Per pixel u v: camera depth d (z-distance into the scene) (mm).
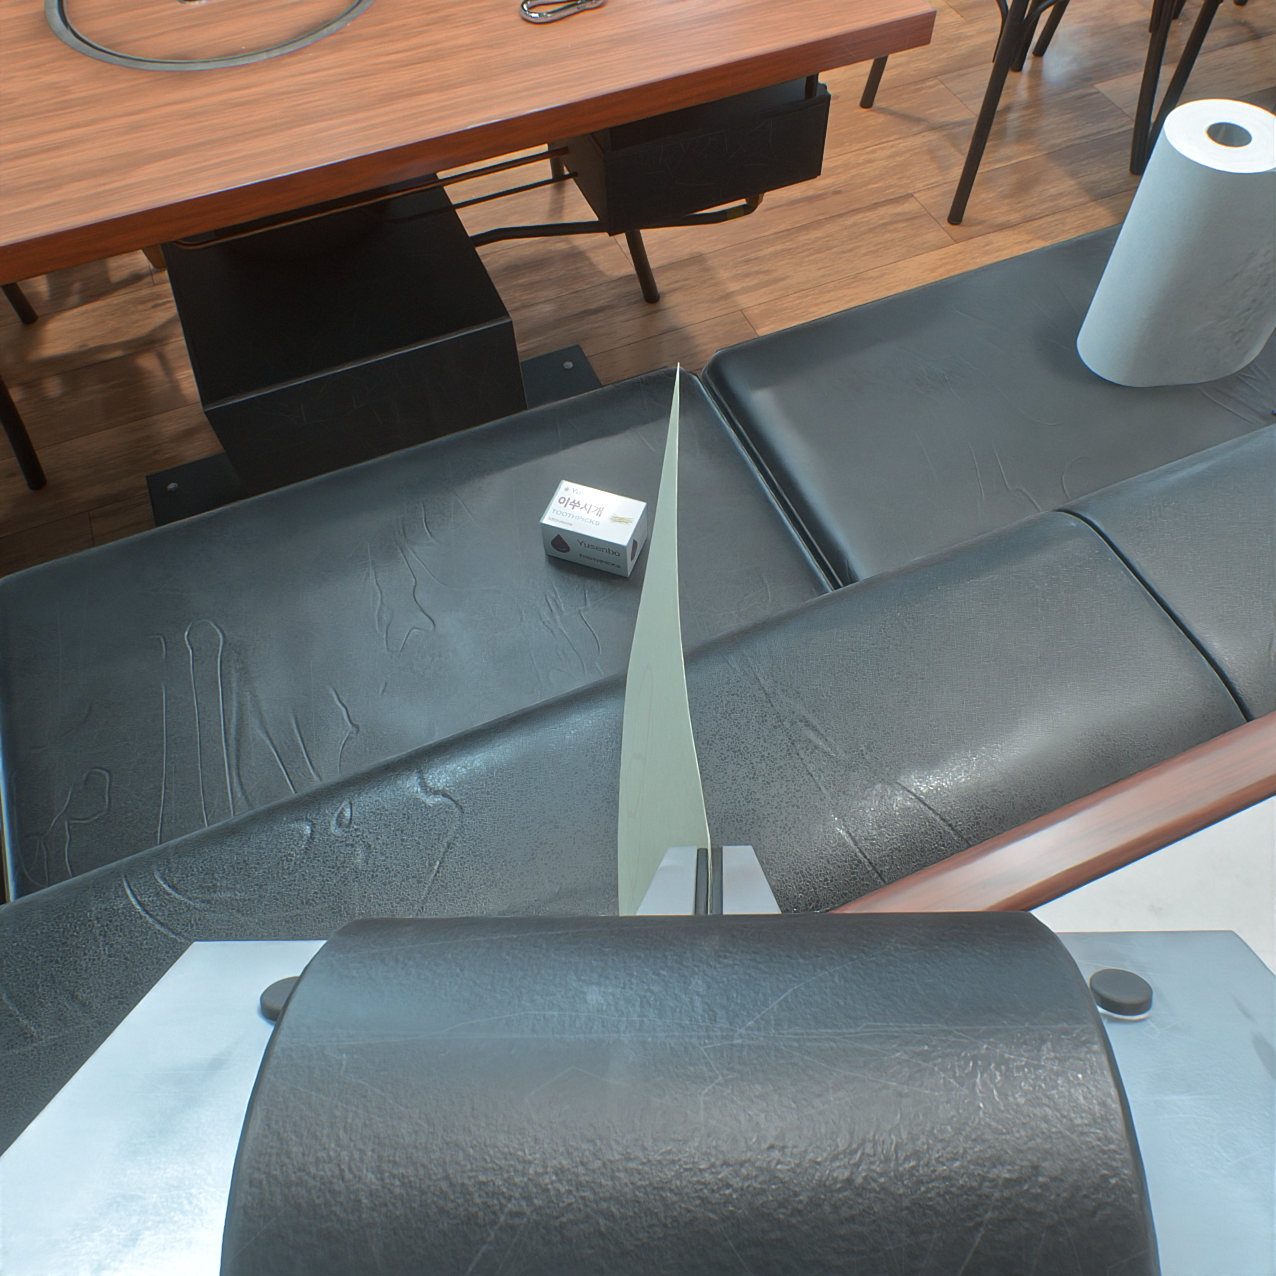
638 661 378
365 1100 74
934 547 1094
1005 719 577
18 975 507
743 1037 76
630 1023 77
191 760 967
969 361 1243
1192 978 109
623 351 1925
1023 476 1146
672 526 279
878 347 1260
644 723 329
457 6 1176
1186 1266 76
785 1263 67
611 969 82
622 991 80
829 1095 72
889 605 623
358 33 1147
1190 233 1041
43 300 2020
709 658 608
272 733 981
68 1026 493
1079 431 1180
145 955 511
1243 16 2539
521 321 1973
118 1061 104
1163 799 496
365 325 1336
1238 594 618
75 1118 96
